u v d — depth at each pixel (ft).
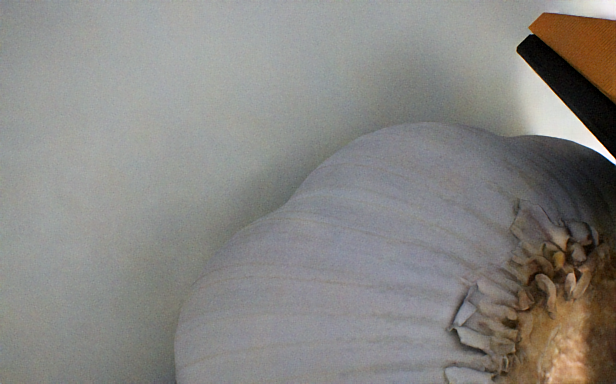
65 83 0.339
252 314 0.261
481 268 0.249
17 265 0.351
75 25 0.335
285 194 0.359
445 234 0.258
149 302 0.361
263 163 0.355
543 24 0.281
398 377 0.237
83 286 0.356
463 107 0.361
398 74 0.355
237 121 0.351
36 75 0.337
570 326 0.252
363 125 0.357
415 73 0.356
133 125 0.346
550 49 0.275
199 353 0.274
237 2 0.341
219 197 0.356
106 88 0.342
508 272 0.250
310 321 0.252
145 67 0.342
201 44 0.343
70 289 0.356
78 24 0.335
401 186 0.276
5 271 0.351
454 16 0.353
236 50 0.345
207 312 0.274
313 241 0.265
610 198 0.273
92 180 0.348
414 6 0.350
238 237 0.288
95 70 0.340
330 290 0.253
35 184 0.346
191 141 0.350
